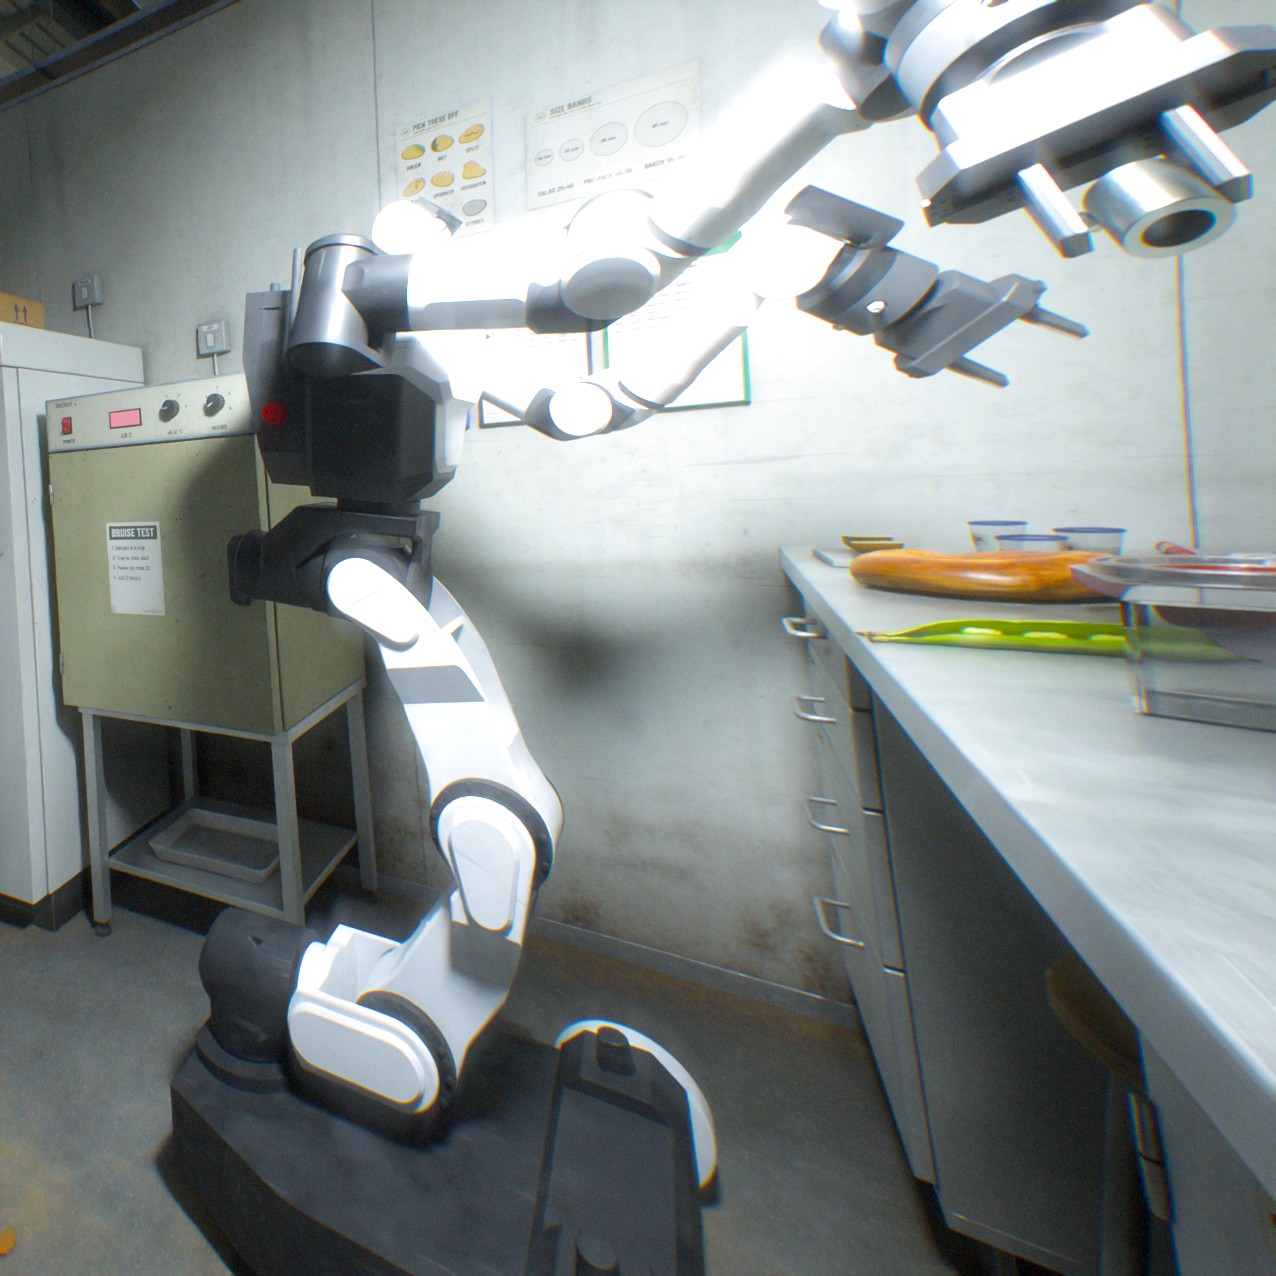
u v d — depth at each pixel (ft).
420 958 3.597
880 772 3.509
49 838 6.265
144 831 7.385
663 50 5.366
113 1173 4.219
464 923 3.362
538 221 5.781
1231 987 0.978
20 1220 4.017
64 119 8.255
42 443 6.417
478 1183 3.445
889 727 3.451
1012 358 4.573
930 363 3.034
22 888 6.162
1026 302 2.840
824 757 4.603
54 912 6.325
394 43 6.321
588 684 5.716
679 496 5.375
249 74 7.036
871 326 3.014
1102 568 2.648
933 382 4.730
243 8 7.050
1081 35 1.606
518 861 3.217
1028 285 2.845
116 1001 5.477
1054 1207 3.313
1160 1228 3.181
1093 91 1.551
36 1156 4.350
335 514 3.677
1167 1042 1.015
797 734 5.114
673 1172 3.408
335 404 3.472
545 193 5.744
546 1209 3.256
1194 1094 0.975
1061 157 1.624
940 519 4.736
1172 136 1.485
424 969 3.590
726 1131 4.366
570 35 5.654
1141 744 1.680
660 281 2.503
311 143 6.728
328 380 3.465
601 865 5.736
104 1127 4.493
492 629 6.051
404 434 3.353
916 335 3.011
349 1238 3.238
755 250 3.048
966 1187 3.436
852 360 4.903
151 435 5.545
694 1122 3.899
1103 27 1.595
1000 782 1.509
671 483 5.396
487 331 5.918
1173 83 1.487
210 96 7.264
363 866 6.492
